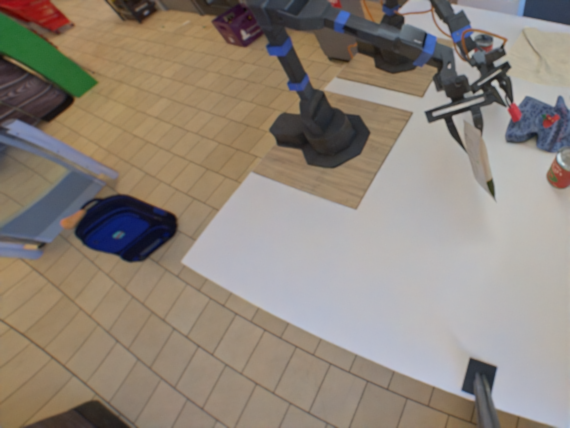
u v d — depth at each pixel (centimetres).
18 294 113.8
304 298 54.1
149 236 130.1
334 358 115.7
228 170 171.7
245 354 113.0
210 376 105.7
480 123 53.7
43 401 91.2
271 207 65.8
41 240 127.6
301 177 70.2
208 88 219.3
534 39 111.4
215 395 101.5
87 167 144.9
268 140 187.8
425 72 97.3
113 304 116.9
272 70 234.6
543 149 77.5
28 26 277.0
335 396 107.1
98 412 88.0
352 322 52.1
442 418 104.9
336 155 73.8
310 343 118.5
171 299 122.9
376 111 85.2
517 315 54.2
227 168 172.5
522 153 78.6
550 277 58.9
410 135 81.1
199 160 175.2
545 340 51.6
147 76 229.2
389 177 72.4
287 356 114.4
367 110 85.3
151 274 128.9
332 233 62.8
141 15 293.1
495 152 78.5
